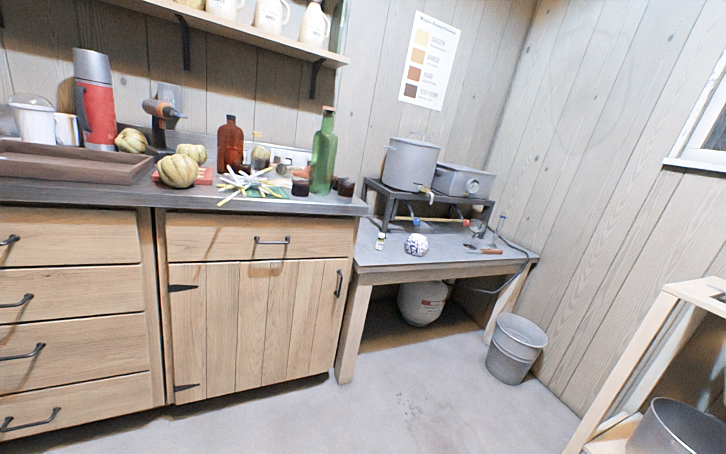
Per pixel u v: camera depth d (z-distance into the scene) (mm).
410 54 1429
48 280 688
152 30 1011
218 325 921
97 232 693
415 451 1073
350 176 1545
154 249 789
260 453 971
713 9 1014
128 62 1016
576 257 1397
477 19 1511
